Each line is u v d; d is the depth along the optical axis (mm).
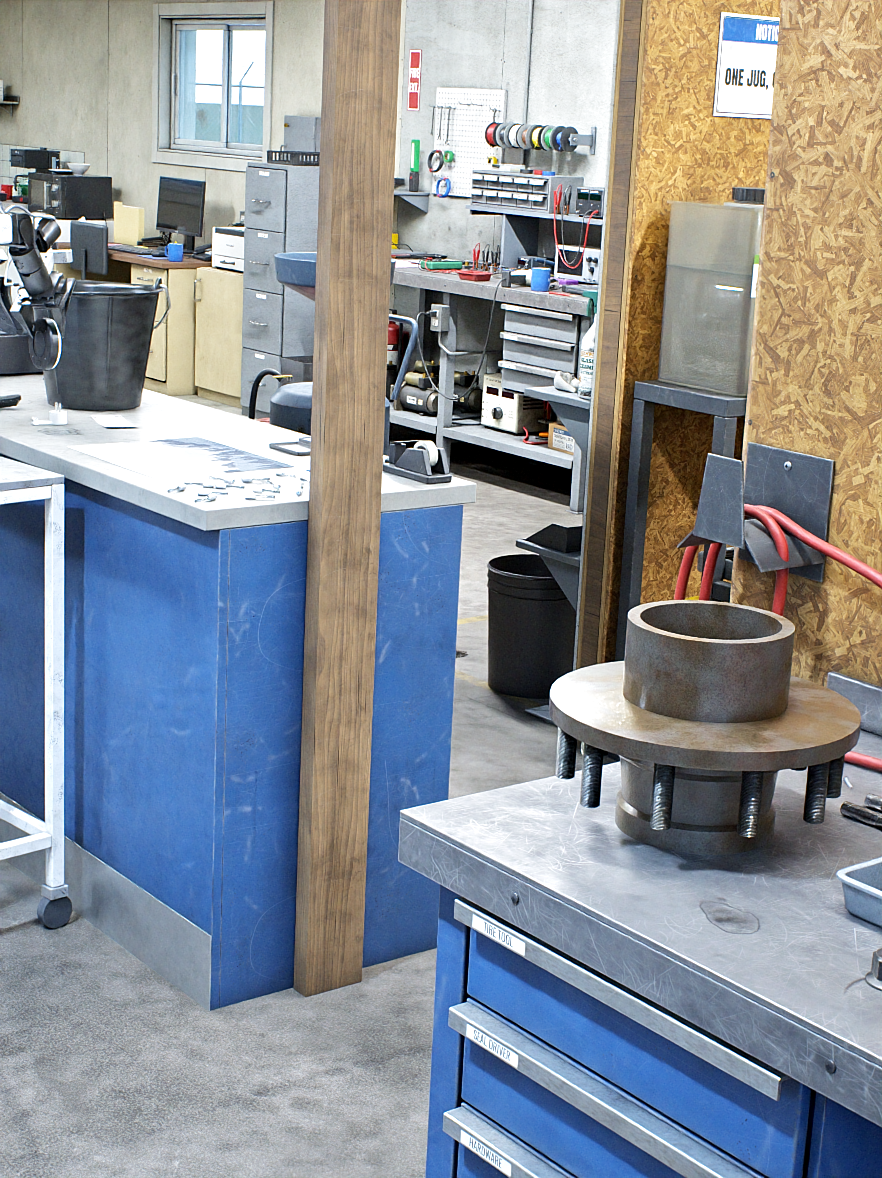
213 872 3539
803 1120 1736
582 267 8754
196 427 4188
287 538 3476
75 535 3824
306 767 3583
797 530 2488
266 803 3578
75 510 3812
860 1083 1626
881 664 2462
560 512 8257
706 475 2495
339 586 3509
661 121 4779
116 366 4316
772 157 2513
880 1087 1609
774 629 2082
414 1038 3535
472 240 9656
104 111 12459
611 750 1963
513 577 5534
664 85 4759
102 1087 3307
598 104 8832
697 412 5079
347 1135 3192
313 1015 3605
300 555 3502
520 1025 2037
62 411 4149
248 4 10986
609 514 4992
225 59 11424
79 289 4499
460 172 9640
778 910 1896
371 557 3539
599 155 8864
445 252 9838
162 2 11747
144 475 3635
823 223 2458
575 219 8647
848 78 2401
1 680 4177
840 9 2399
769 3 4914
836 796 2085
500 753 5125
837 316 2456
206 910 3573
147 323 4346
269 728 3545
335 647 3534
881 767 2304
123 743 3760
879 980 1736
